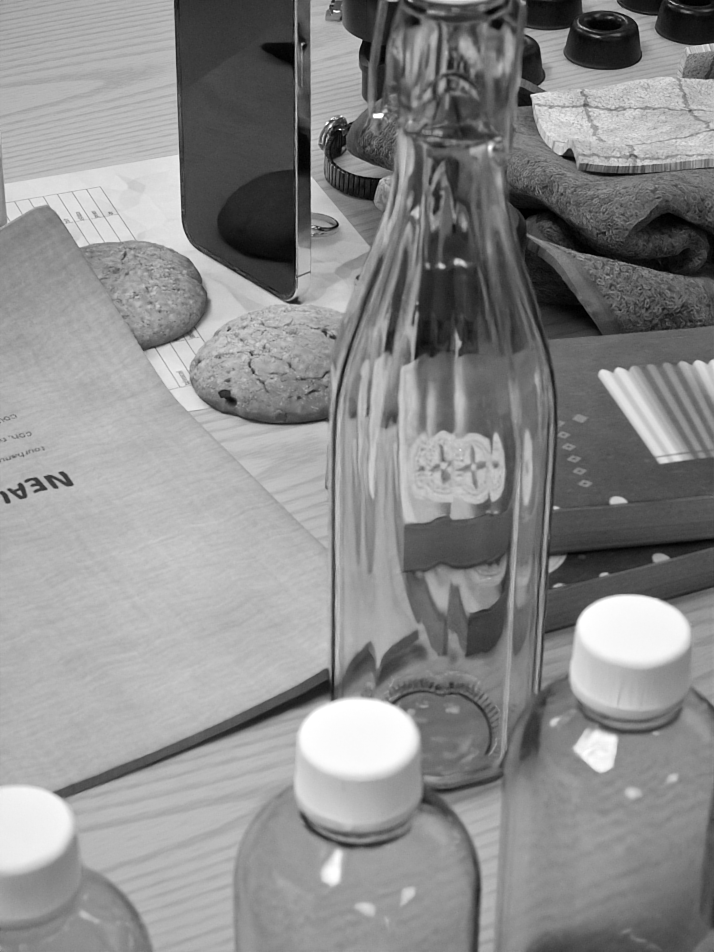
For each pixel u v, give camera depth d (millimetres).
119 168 1112
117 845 741
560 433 857
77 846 554
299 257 994
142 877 729
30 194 1091
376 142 1065
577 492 826
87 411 932
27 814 554
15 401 935
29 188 1095
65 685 797
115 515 878
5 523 873
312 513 887
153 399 940
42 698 792
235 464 906
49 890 546
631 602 622
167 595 838
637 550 836
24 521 874
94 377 946
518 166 1003
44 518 876
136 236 1059
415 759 575
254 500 886
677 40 1233
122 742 773
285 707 796
